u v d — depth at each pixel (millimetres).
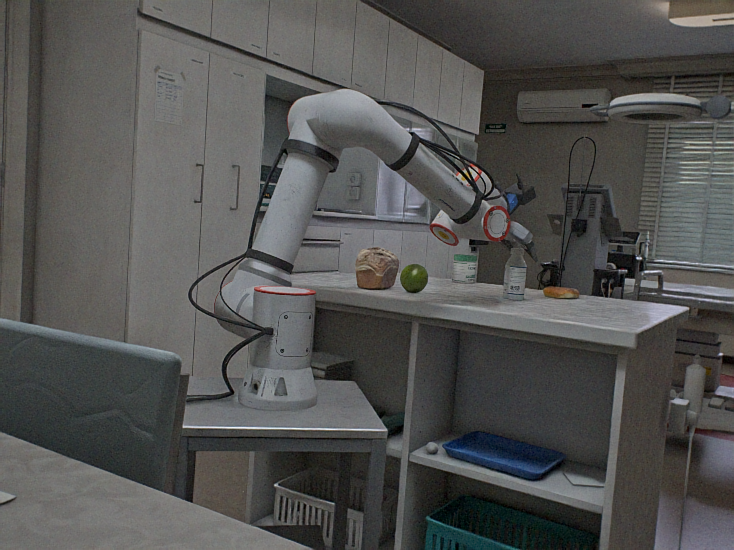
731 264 5893
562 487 1528
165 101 2919
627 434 1488
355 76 4076
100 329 2965
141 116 2825
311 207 1447
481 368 1829
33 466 617
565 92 6457
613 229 3633
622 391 1411
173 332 3088
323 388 1453
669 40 5514
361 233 4307
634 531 1682
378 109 1364
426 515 1795
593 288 3644
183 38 3009
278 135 4503
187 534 509
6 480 583
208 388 1385
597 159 6515
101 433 742
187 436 1139
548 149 6751
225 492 2439
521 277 1794
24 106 3055
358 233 4278
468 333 1846
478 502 1825
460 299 1710
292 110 1491
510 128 6944
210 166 3173
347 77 4009
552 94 6516
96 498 560
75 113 3011
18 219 3085
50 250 3128
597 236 3612
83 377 761
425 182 1447
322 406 1315
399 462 1966
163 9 2865
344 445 1188
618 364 1413
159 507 551
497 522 1797
